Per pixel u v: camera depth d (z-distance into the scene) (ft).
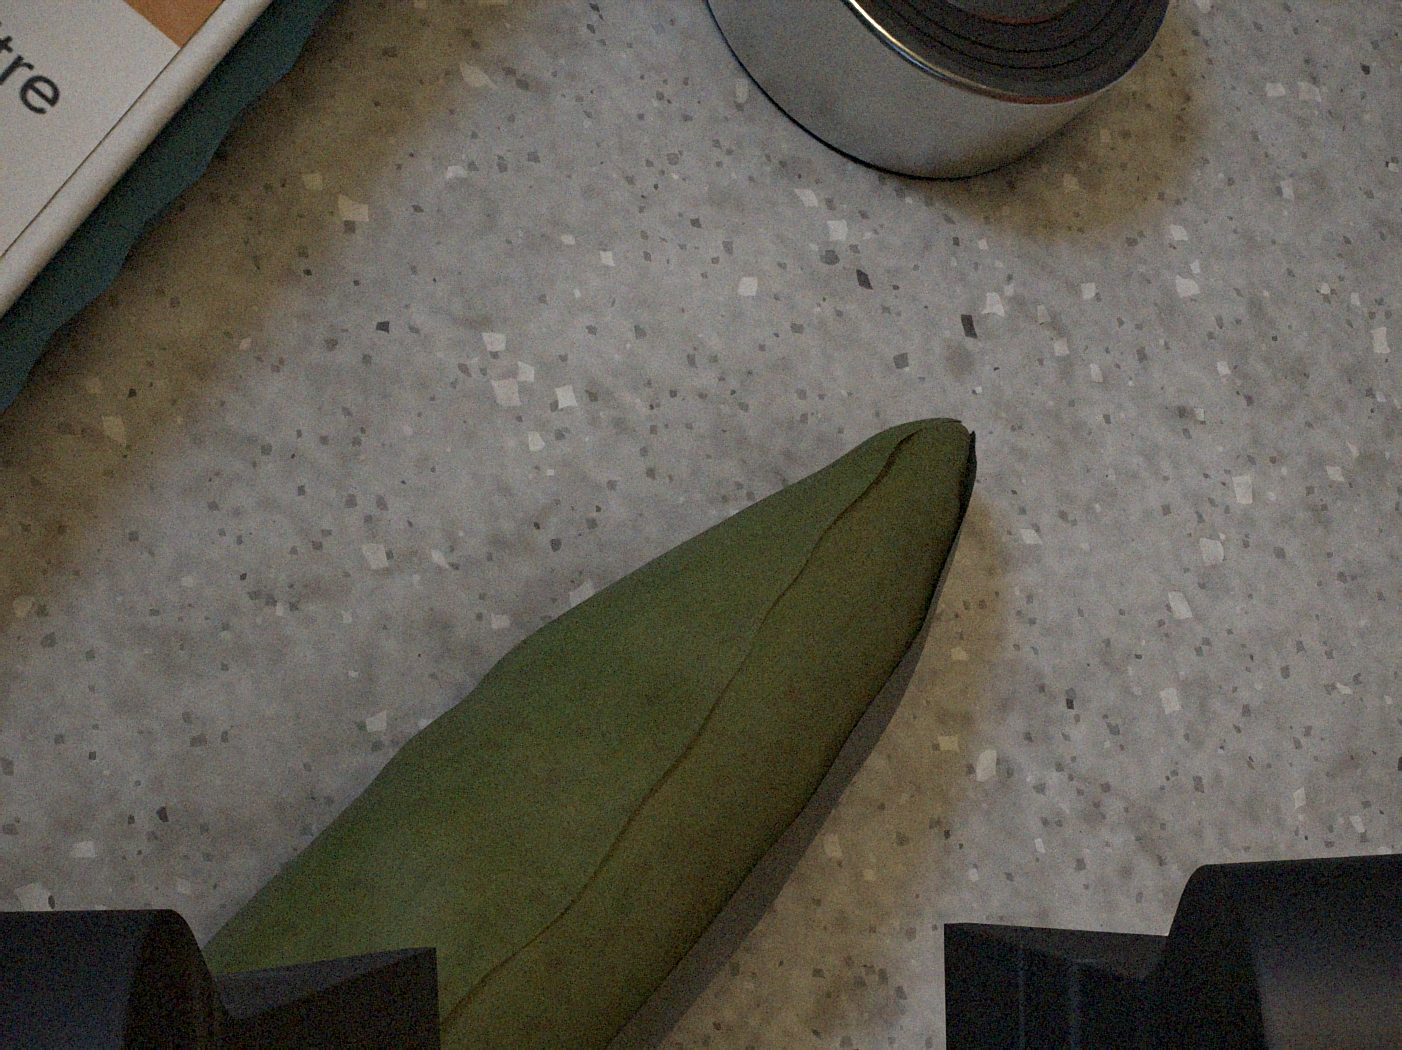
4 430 1.017
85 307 1.011
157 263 1.061
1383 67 1.366
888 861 1.119
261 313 1.074
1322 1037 0.467
